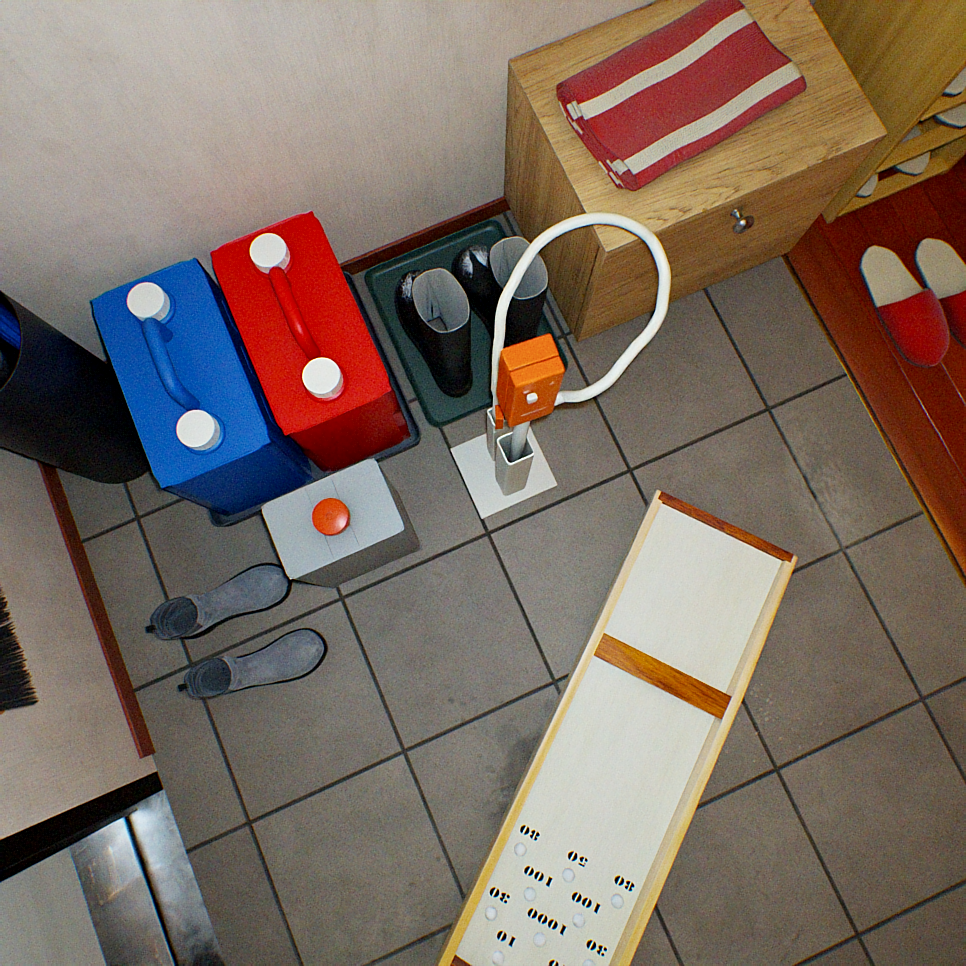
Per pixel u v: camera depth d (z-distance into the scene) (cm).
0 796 97.2
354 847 136.2
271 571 141.7
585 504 147.0
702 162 112.6
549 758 137.1
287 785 138.1
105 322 121.4
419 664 141.8
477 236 156.7
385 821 136.9
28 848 98.1
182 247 125.5
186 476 116.9
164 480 116.8
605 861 134.0
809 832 136.2
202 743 139.5
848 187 146.5
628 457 148.6
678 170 112.4
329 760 138.8
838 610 143.1
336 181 126.4
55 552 136.5
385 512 116.6
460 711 140.3
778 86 108.1
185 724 140.1
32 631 119.4
